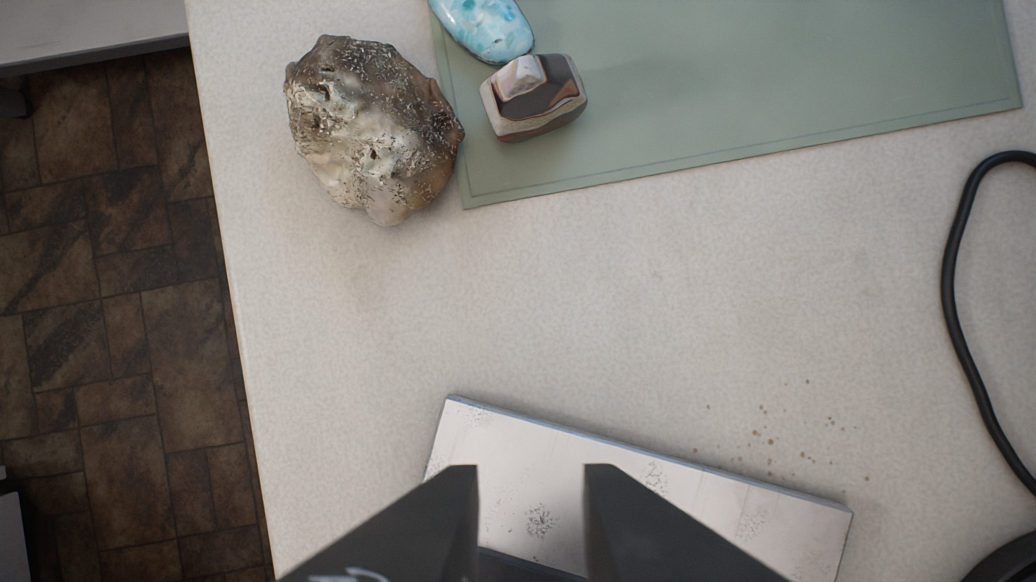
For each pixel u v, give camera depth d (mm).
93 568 1278
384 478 403
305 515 405
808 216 395
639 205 400
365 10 411
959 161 392
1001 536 385
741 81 397
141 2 1065
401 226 407
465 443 387
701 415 395
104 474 1282
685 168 397
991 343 388
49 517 1285
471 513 121
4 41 1074
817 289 394
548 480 384
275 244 410
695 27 399
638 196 400
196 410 1277
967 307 389
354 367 406
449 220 405
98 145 1301
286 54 413
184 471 1275
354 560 86
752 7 398
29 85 1311
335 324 407
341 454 405
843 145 395
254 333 409
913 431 389
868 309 392
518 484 385
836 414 391
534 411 400
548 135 402
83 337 1292
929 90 392
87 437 1286
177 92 1296
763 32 397
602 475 125
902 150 394
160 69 1299
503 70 336
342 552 88
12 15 1074
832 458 391
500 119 354
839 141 395
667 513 103
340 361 406
